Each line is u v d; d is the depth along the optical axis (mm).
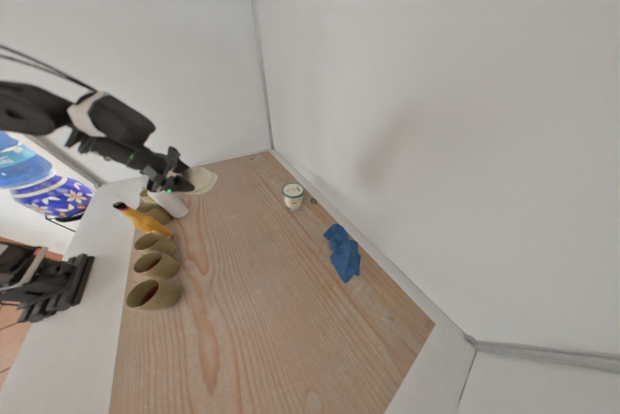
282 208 762
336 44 424
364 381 361
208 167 965
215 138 952
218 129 927
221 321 420
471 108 262
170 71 655
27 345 343
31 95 185
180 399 314
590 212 204
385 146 432
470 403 329
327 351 396
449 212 360
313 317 449
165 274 453
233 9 637
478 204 307
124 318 400
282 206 772
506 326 348
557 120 198
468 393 348
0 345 859
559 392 251
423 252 465
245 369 358
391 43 318
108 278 466
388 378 368
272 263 557
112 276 471
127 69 584
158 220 592
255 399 326
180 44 620
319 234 670
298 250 605
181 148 879
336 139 589
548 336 291
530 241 264
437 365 392
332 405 330
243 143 1081
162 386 324
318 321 443
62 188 807
